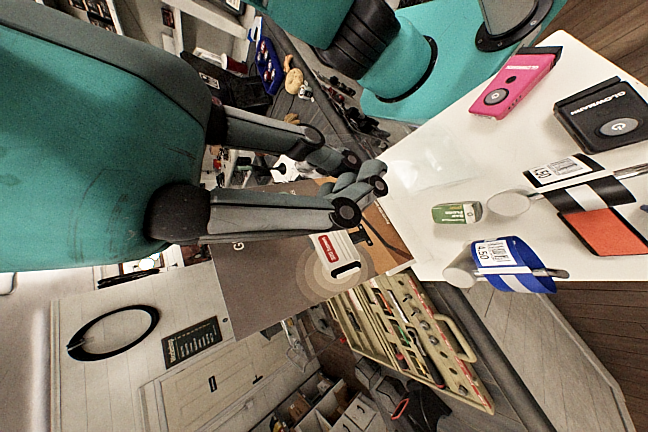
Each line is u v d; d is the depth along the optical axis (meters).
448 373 0.480
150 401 2.152
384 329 0.631
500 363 0.413
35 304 2.107
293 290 0.194
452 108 0.214
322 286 0.205
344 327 0.828
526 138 0.175
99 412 1.961
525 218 0.186
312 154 0.090
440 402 0.537
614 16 0.661
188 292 2.847
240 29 1.156
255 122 0.068
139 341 2.225
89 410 1.937
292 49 0.768
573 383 0.613
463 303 0.452
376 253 0.246
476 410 0.472
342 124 0.637
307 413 2.356
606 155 0.145
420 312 0.508
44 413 1.897
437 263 0.263
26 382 1.802
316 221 0.052
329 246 0.230
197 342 2.610
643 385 0.765
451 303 0.467
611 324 0.797
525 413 0.393
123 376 2.153
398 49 0.331
